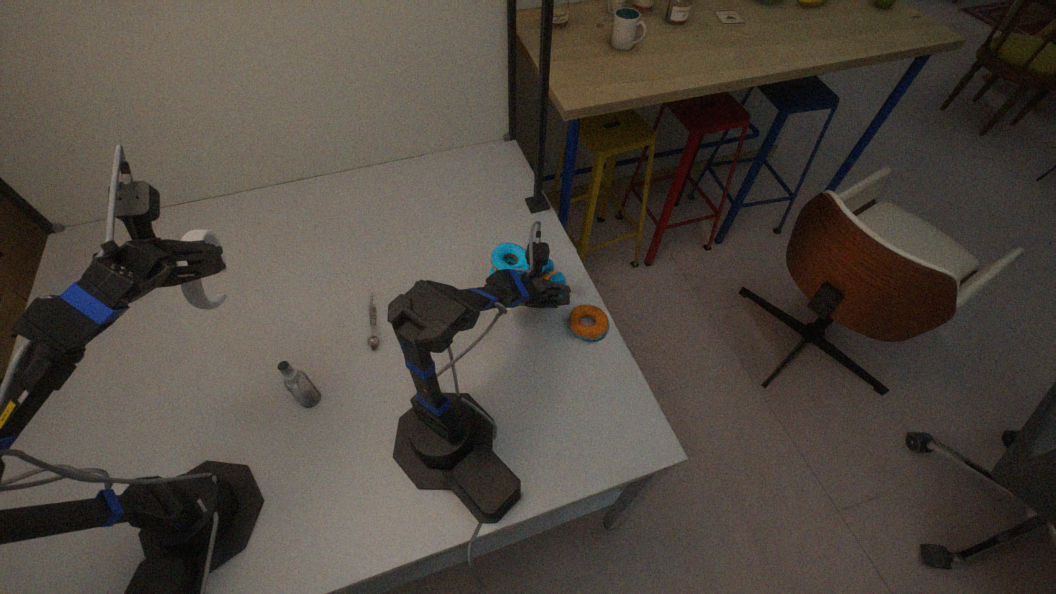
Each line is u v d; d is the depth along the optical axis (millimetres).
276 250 1318
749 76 1470
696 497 1700
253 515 916
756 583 1548
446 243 1341
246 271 1274
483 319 1194
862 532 1640
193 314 1192
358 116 1391
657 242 2203
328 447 1003
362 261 1299
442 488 949
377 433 1022
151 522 762
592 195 1833
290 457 990
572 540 1614
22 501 934
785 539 1624
